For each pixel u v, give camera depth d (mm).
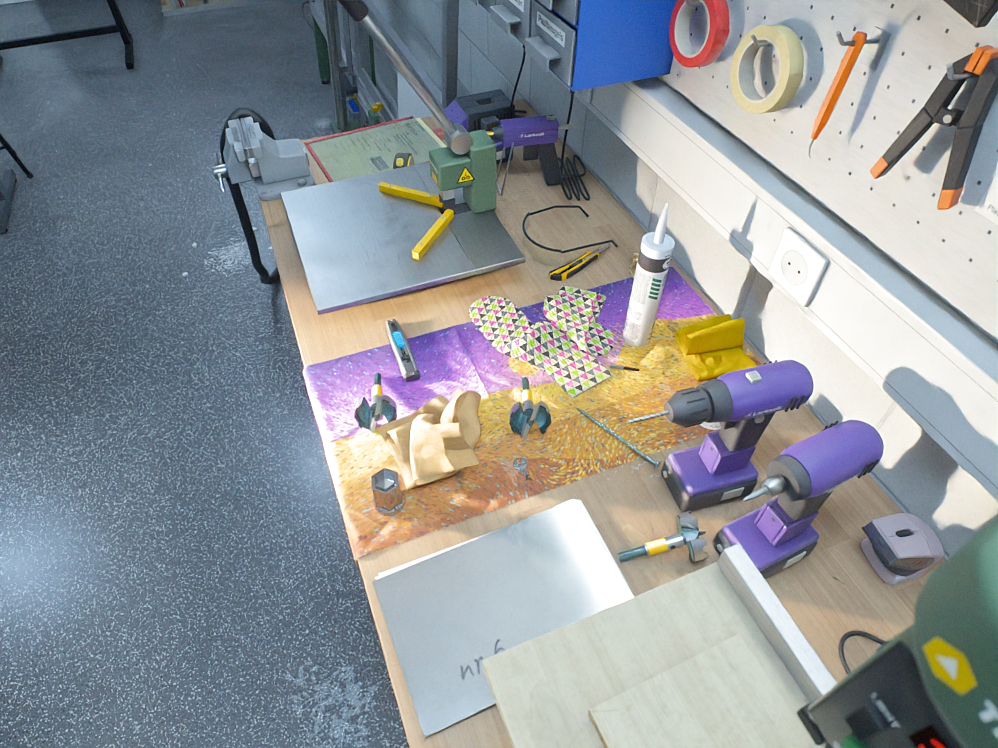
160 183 3130
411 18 2607
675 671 546
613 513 923
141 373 2302
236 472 2025
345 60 2999
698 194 1092
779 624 557
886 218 798
